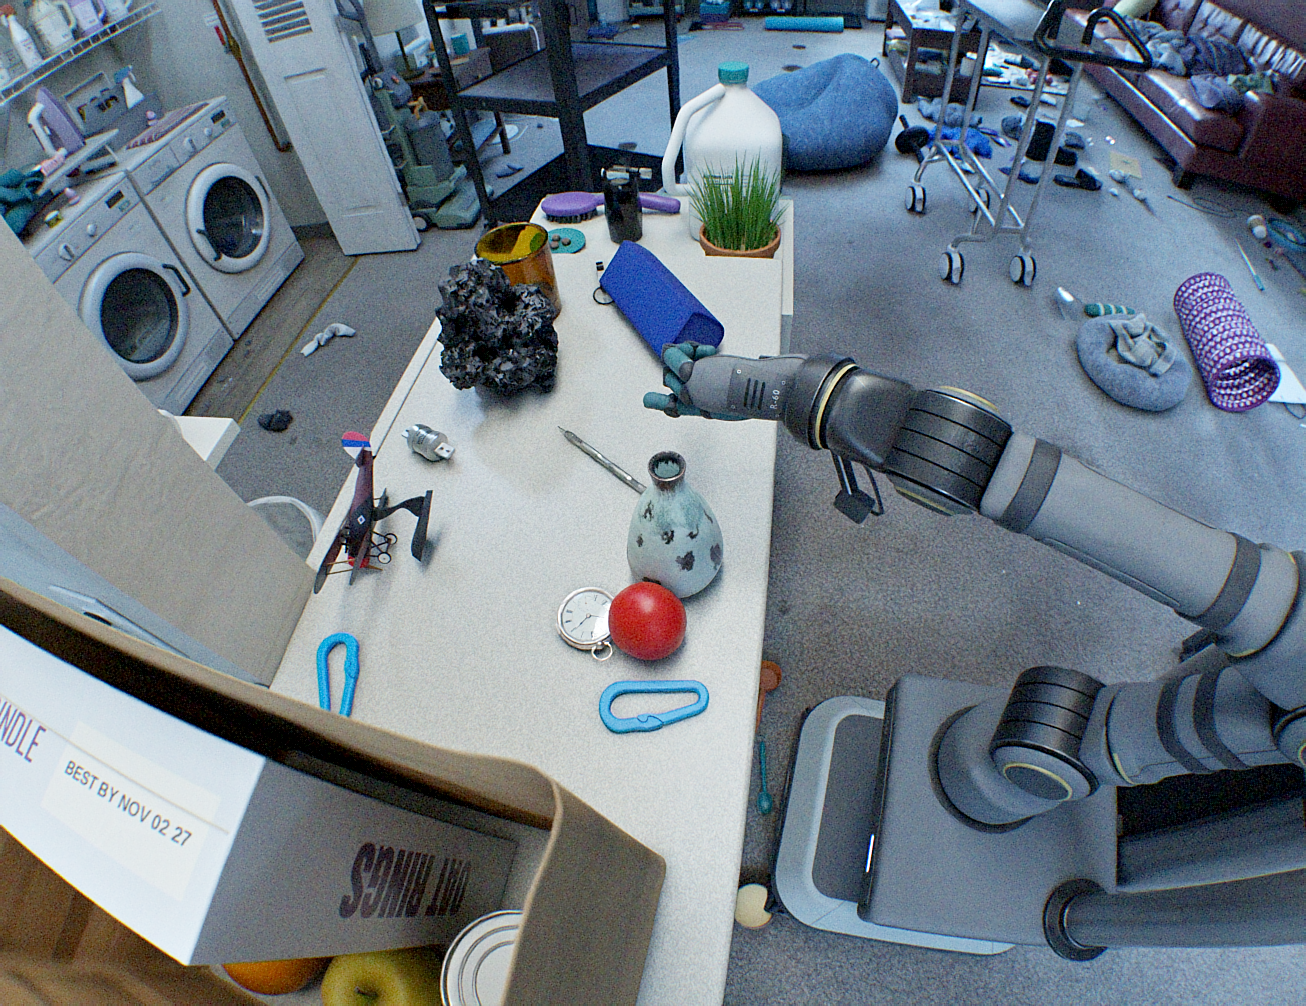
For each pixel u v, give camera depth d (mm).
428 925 264
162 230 1855
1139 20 2911
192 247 1995
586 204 995
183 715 331
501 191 2813
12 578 424
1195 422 1654
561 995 125
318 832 182
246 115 2239
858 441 357
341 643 484
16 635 186
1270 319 1926
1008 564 1450
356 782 415
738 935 1046
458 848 294
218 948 134
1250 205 2476
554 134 3181
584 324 694
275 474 1854
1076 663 1279
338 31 1781
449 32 2977
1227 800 400
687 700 436
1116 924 415
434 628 487
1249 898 278
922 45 2883
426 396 649
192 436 568
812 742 1060
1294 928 232
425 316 2258
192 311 2052
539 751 423
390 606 502
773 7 4366
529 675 458
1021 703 488
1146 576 276
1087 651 1292
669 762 411
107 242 1629
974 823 582
